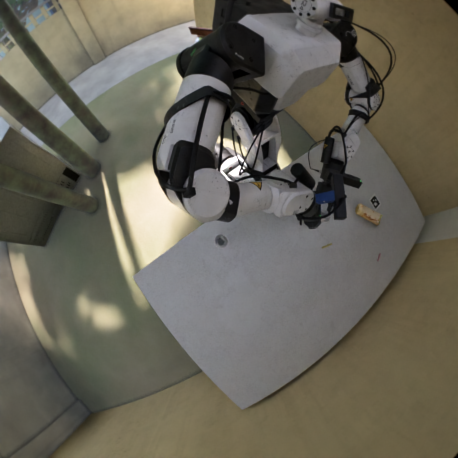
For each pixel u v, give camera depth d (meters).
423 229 0.830
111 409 1.225
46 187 0.888
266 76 0.307
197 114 0.238
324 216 0.433
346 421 0.325
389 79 0.593
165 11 1.682
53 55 1.236
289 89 0.332
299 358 0.698
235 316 0.731
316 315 0.727
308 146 1.632
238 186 0.340
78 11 0.808
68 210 1.551
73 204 1.219
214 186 0.268
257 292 0.745
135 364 1.347
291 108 1.603
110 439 0.692
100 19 1.212
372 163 0.835
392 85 0.606
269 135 0.710
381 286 0.738
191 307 0.737
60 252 1.490
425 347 0.317
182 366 1.353
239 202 0.333
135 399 1.283
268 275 0.755
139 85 1.779
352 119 0.491
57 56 1.309
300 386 0.641
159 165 0.279
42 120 0.780
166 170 0.280
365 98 0.428
